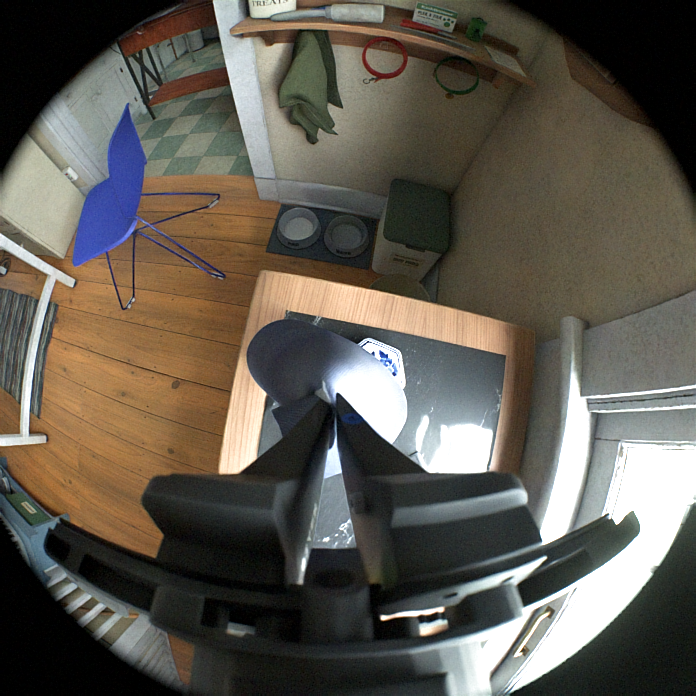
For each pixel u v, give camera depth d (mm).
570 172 354
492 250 687
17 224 708
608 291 288
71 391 1083
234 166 1339
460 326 418
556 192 406
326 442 108
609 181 258
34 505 793
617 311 269
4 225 656
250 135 881
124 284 1197
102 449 1056
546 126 399
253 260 1253
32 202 765
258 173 1114
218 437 1121
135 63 1174
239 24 324
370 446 83
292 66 484
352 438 87
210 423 1127
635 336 221
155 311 1187
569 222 376
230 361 1176
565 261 392
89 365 1117
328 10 295
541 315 457
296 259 1265
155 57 1342
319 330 254
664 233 170
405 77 579
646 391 193
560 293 405
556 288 417
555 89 325
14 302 1107
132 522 1006
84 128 925
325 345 182
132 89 1117
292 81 517
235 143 1371
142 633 629
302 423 96
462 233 921
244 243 1265
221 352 1179
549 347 400
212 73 1311
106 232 770
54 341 1114
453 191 1048
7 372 1029
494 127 661
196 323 1192
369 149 924
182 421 1119
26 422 839
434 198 995
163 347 1164
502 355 414
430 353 407
